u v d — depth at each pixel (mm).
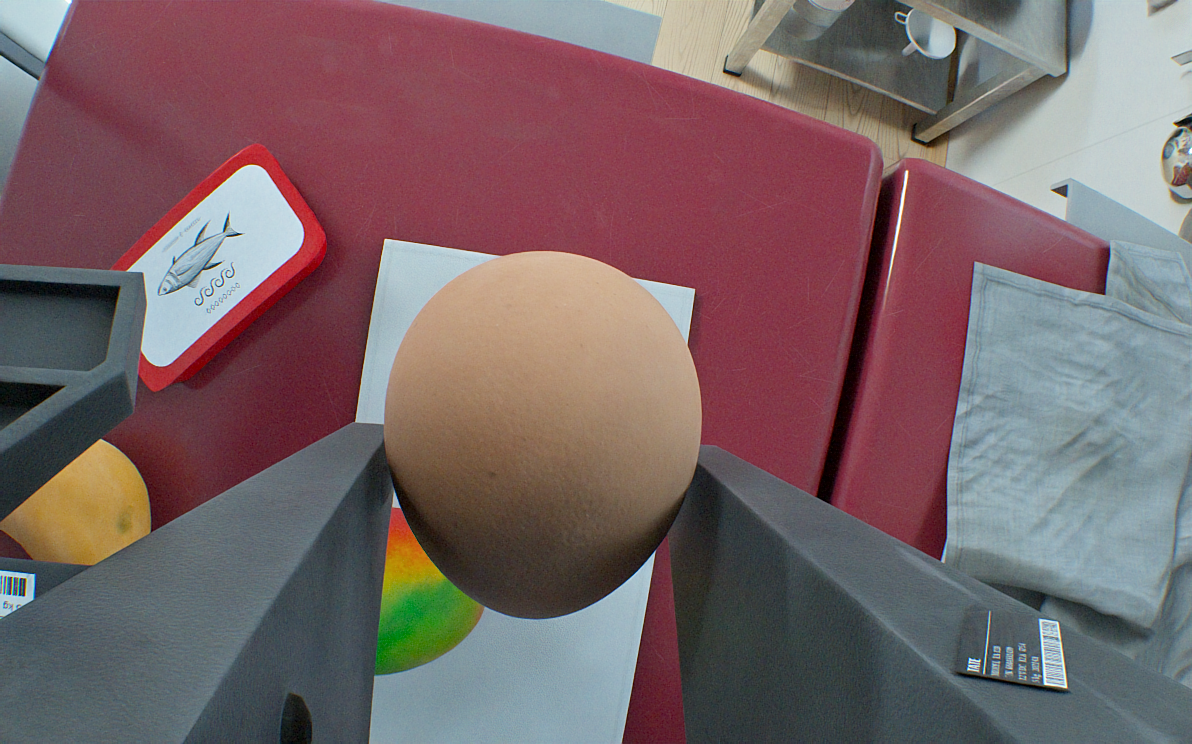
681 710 357
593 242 357
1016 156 1100
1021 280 377
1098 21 892
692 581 107
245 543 59
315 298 344
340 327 345
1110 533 368
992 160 1176
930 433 371
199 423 337
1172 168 677
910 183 375
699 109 363
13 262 327
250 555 57
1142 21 787
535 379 87
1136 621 344
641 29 382
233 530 62
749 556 85
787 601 73
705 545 102
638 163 359
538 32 377
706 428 360
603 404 88
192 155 339
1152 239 414
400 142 349
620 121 359
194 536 59
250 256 319
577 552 93
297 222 320
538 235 354
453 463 89
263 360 341
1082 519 365
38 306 52
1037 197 1025
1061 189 422
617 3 1358
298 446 342
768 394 363
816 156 368
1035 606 373
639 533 97
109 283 53
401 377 95
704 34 1373
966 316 375
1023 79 1036
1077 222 407
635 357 91
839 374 369
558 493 88
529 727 347
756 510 85
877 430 369
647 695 355
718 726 88
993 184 1163
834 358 367
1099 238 391
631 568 103
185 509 335
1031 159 1054
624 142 359
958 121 1261
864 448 369
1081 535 359
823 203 368
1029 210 383
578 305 92
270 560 56
